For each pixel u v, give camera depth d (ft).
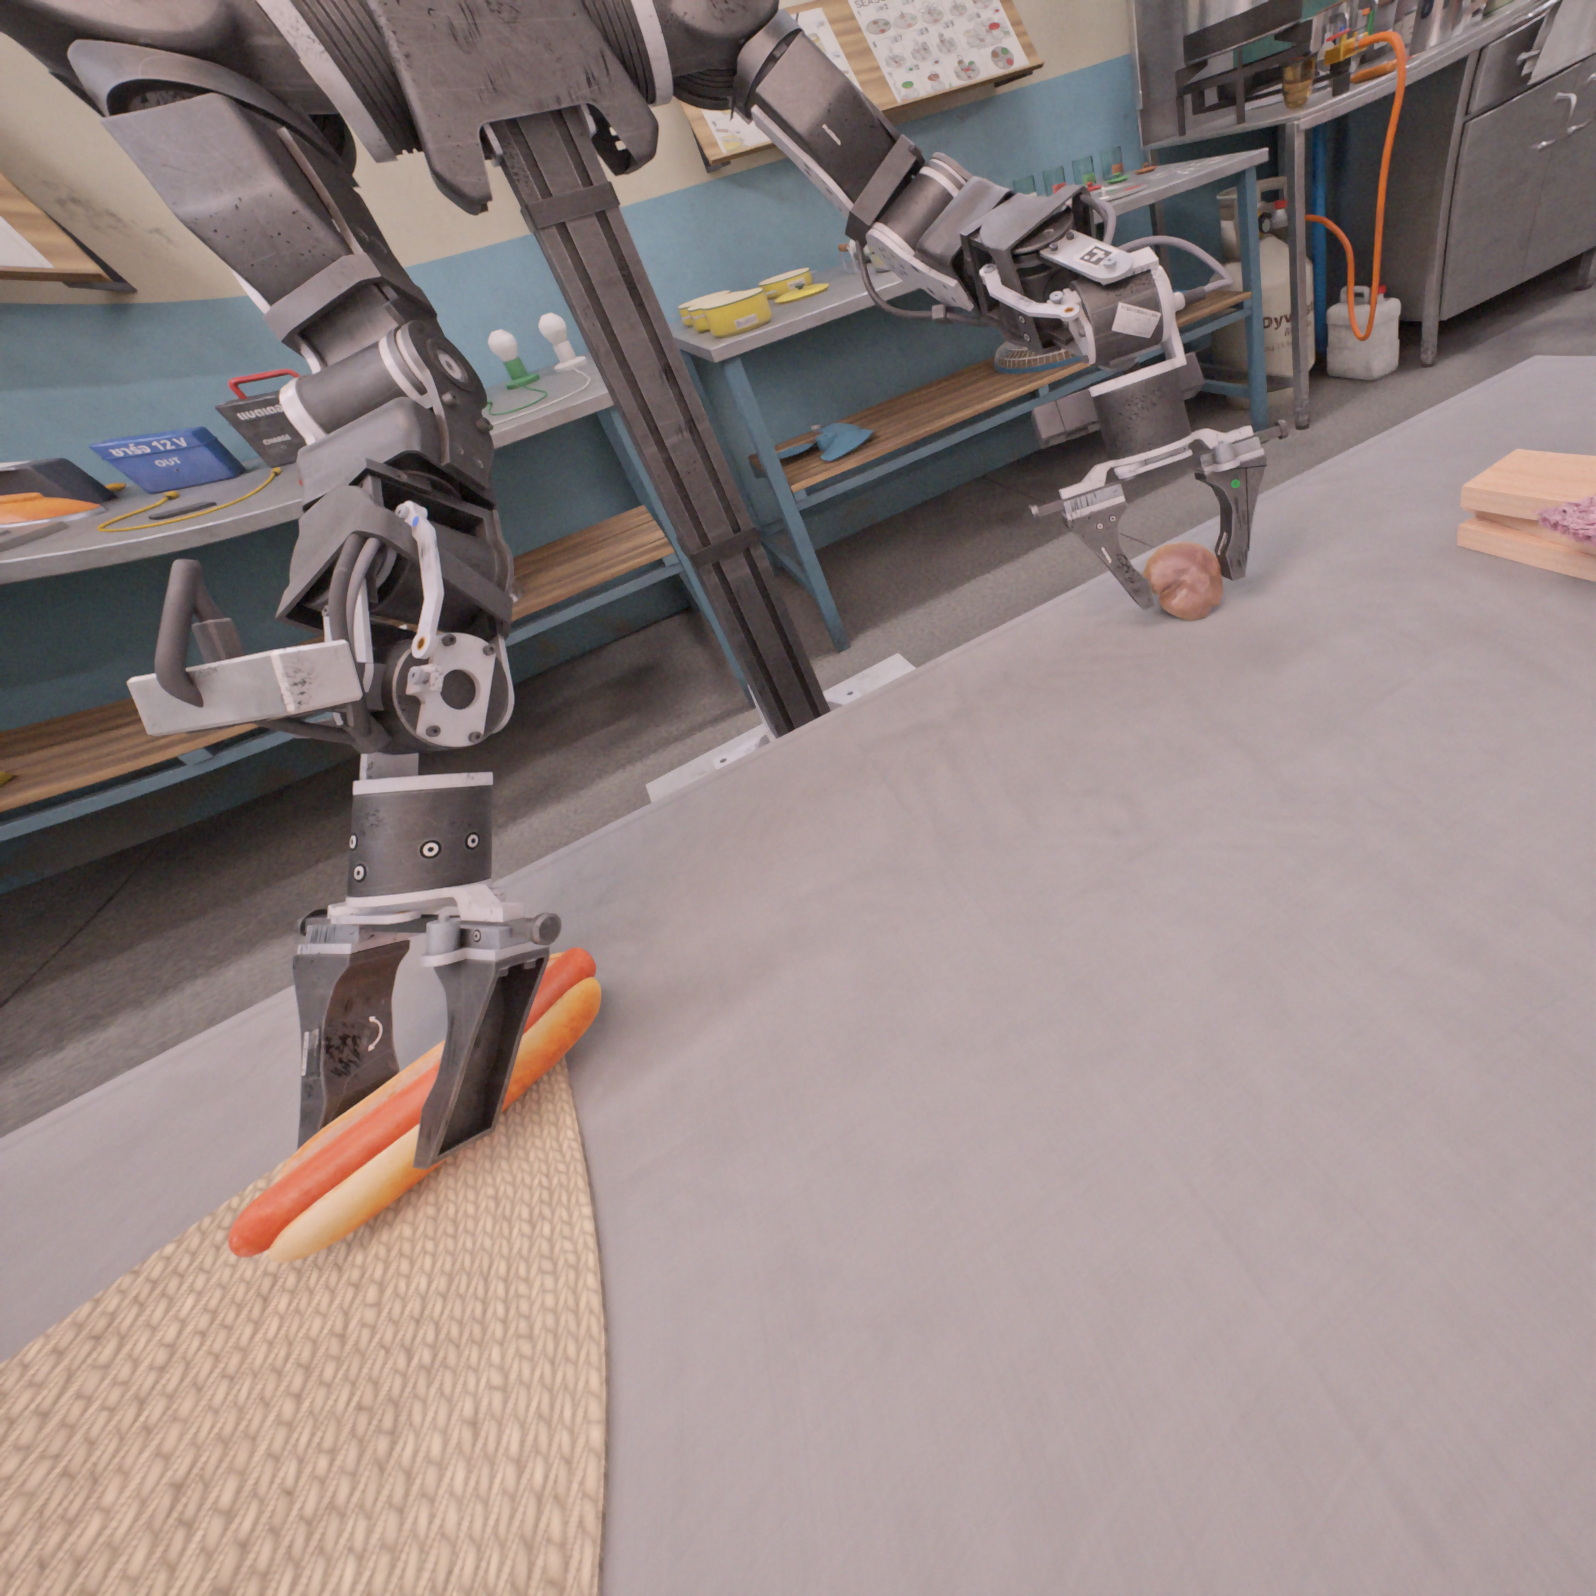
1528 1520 0.783
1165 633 1.887
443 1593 0.921
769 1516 0.863
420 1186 1.210
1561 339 8.489
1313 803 1.371
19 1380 1.242
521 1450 0.956
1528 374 2.548
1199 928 1.229
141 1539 1.064
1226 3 7.286
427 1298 1.095
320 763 7.512
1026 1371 0.868
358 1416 1.042
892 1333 0.918
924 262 2.043
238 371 6.324
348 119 1.726
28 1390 1.228
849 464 6.322
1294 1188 0.930
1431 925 1.141
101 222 5.938
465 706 1.286
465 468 1.479
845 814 1.645
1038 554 7.494
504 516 7.438
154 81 1.572
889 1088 1.143
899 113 7.697
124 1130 1.500
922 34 7.247
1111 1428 0.831
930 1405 0.871
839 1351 0.920
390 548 1.344
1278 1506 0.791
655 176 7.000
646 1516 0.896
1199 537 2.222
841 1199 1.038
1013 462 9.632
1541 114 8.016
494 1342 1.031
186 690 1.083
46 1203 1.444
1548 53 7.525
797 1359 0.927
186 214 1.562
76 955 6.126
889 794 1.661
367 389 1.537
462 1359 1.033
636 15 1.839
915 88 7.162
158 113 1.578
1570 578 1.687
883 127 2.087
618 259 2.056
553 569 5.964
